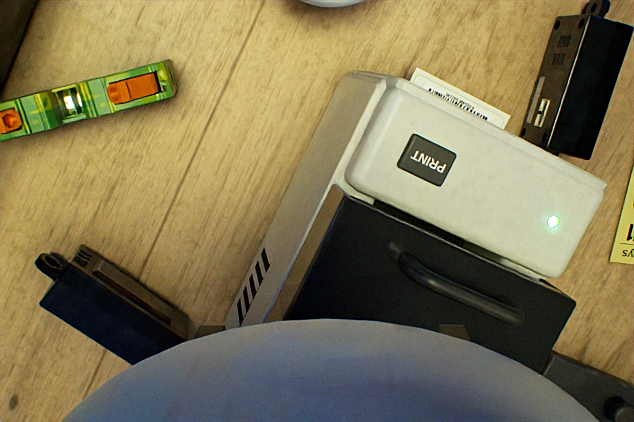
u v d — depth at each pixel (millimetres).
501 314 276
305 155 388
